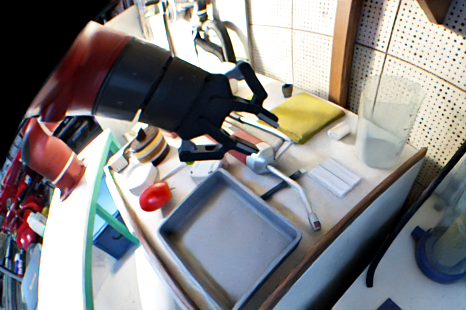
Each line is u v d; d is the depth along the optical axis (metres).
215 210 0.358
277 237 0.370
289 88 0.429
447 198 0.587
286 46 0.398
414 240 0.556
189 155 0.191
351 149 0.446
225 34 0.335
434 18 0.211
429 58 0.312
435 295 0.534
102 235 0.798
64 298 0.244
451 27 0.234
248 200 0.368
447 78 0.334
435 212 0.588
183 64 0.099
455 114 0.396
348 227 0.403
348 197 0.416
